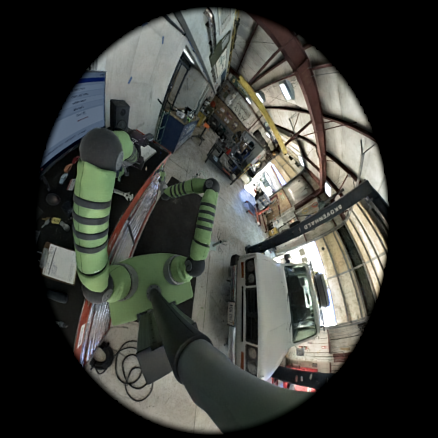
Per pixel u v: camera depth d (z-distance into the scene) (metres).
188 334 0.074
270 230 6.294
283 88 1.638
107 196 0.151
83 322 0.151
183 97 3.220
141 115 1.116
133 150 0.269
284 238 2.236
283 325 1.065
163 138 2.202
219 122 7.398
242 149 6.326
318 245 3.252
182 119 1.969
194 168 3.036
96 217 0.135
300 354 0.805
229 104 6.206
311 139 2.954
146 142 0.499
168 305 0.174
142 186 0.632
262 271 1.280
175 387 0.586
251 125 7.202
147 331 0.215
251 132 7.335
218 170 4.257
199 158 3.558
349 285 1.484
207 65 1.639
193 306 1.405
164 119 1.833
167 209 1.828
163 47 0.462
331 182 2.776
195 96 3.207
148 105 1.109
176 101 3.337
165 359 0.150
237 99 5.800
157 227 1.559
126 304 0.318
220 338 1.382
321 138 2.045
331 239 2.739
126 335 0.647
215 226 2.592
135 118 1.028
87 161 0.090
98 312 0.316
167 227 1.690
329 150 2.107
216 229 2.571
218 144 3.216
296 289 1.963
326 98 0.995
